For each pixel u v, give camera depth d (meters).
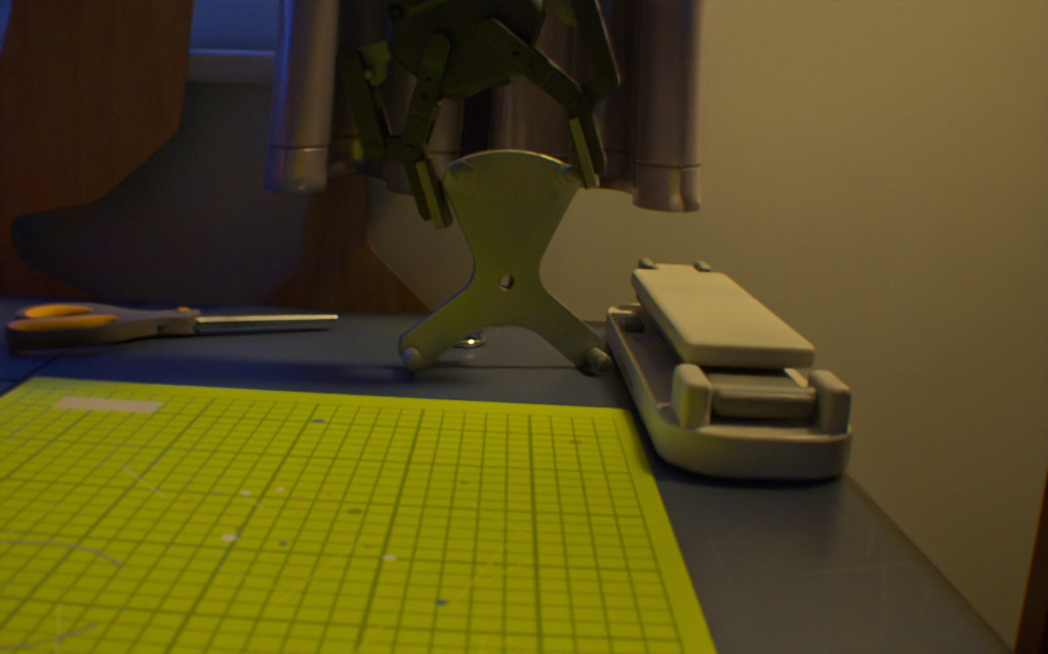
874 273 0.940
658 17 0.738
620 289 0.938
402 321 0.768
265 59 0.859
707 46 0.898
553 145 0.772
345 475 0.451
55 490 0.414
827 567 0.390
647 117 0.760
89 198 0.863
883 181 0.924
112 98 0.853
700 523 0.427
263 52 0.861
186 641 0.308
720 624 0.344
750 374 0.517
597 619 0.337
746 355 0.514
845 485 0.478
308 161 0.741
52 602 0.324
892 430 0.969
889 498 0.982
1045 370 0.961
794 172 0.921
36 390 0.543
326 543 0.383
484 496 0.437
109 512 0.397
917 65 0.905
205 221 0.918
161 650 0.302
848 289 0.942
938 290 0.944
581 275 0.935
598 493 0.446
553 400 0.591
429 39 0.583
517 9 0.582
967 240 0.936
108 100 0.853
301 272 0.916
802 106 0.910
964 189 0.927
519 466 0.474
